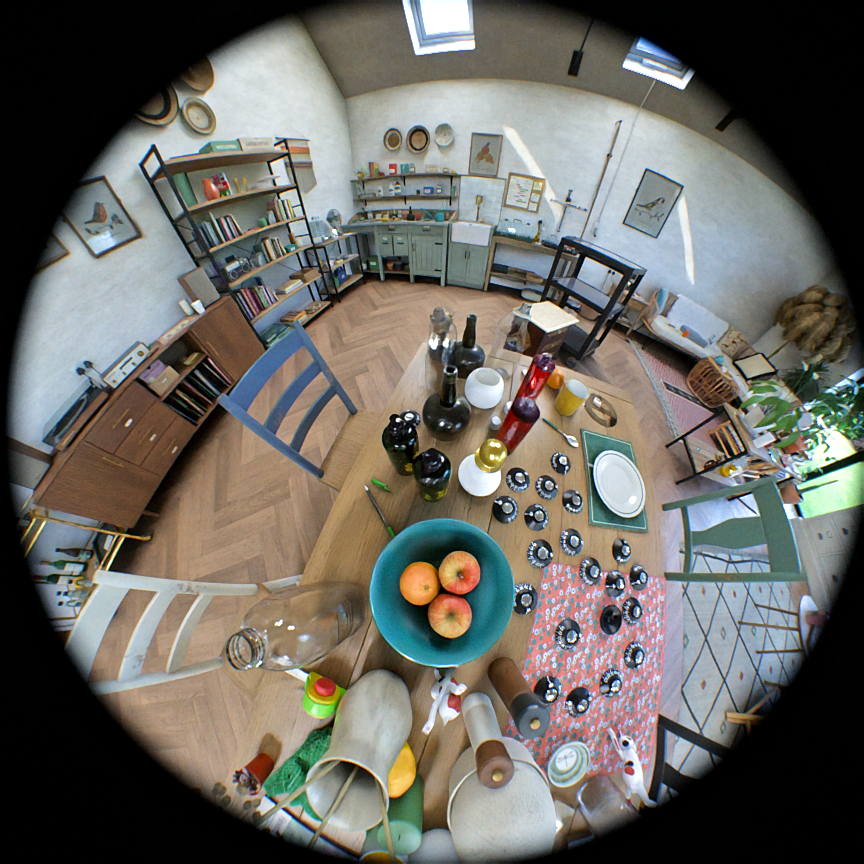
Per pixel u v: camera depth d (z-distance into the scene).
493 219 2.196
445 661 0.229
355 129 1.438
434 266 2.576
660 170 0.968
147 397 0.746
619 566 0.355
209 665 0.298
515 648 0.284
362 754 0.095
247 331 1.381
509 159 1.523
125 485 0.646
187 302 0.963
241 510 1.040
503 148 1.435
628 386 1.799
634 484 0.450
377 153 1.705
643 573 0.325
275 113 0.744
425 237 2.250
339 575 0.353
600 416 0.596
